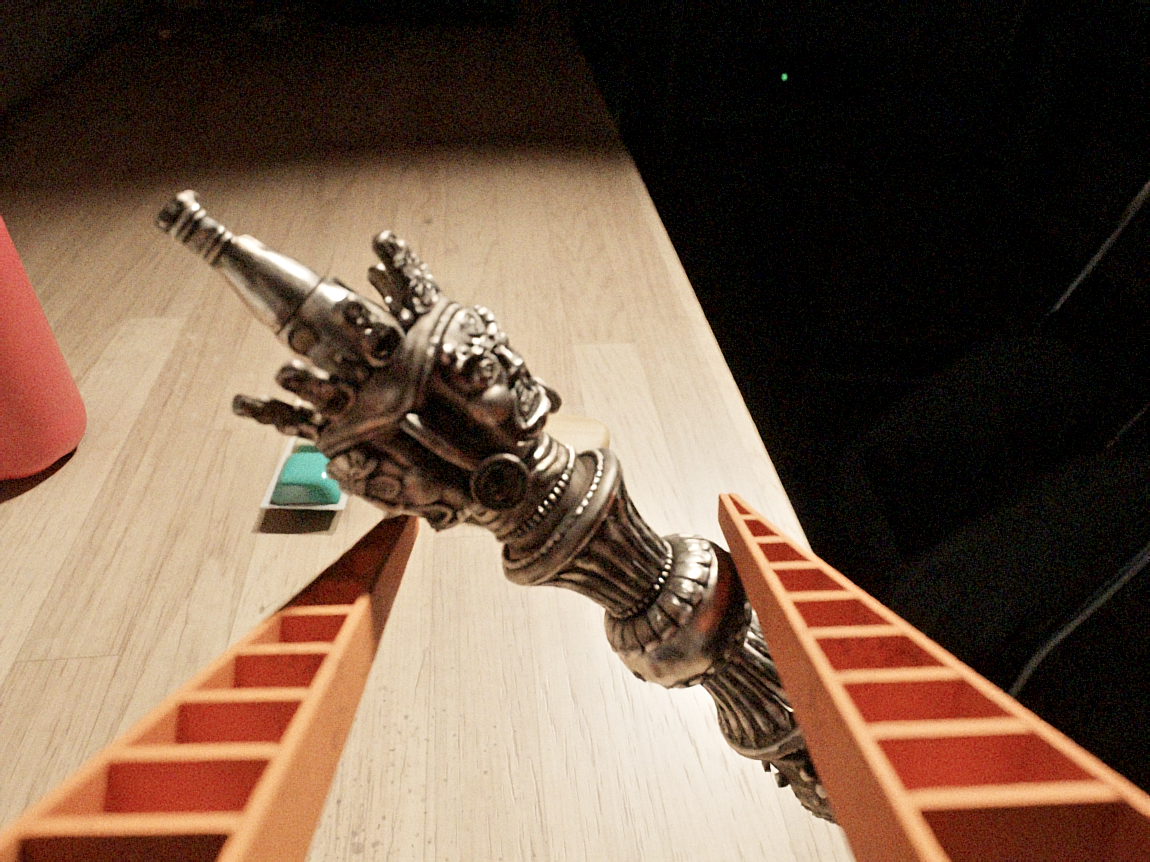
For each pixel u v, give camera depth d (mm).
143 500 387
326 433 138
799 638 116
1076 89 4223
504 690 312
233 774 93
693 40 3835
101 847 82
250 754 93
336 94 907
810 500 1134
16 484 393
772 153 2154
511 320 530
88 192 673
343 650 115
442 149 778
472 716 303
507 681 316
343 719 114
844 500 1067
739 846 268
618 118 1928
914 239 1755
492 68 1012
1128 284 2104
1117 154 2263
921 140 2286
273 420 137
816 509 1143
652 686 316
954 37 3967
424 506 144
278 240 612
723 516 170
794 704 119
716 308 2355
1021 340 905
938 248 1724
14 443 374
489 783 283
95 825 82
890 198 1935
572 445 378
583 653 327
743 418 455
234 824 82
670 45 2831
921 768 95
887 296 1546
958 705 106
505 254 606
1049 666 1402
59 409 389
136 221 631
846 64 3257
